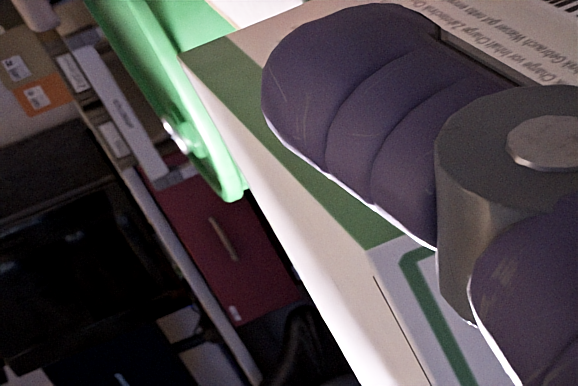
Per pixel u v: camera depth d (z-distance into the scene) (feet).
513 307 0.365
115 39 5.304
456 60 0.431
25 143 11.886
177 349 12.832
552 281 0.357
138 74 5.256
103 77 8.680
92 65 8.617
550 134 0.393
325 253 0.754
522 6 0.785
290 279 10.794
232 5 2.625
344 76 0.433
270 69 0.455
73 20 8.735
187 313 13.587
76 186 10.930
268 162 0.750
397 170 0.414
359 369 0.996
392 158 0.415
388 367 0.800
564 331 0.348
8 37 9.252
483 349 0.656
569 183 0.378
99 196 10.787
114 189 10.792
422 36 0.443
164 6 3.541
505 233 0.376
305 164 0.702
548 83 0.694
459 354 0.654
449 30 0.789
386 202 0.422
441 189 0.394
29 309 11.144
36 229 10.783
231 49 0.871
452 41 0.445
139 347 12.431
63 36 8.520
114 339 12.310
